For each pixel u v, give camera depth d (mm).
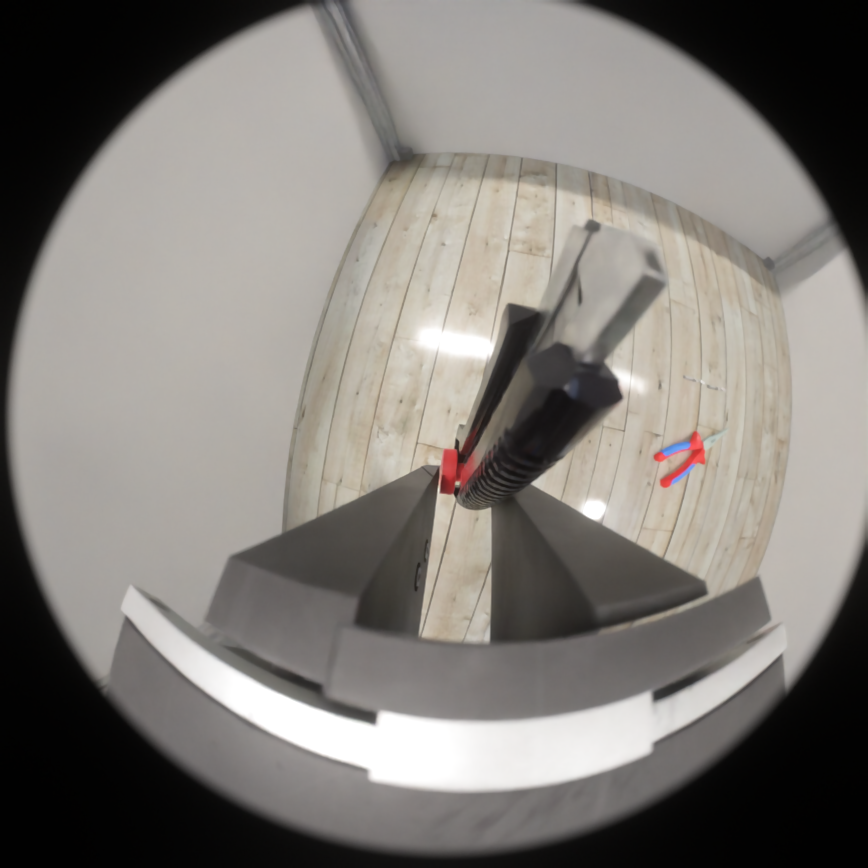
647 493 354
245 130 136
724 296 327
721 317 331
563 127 292
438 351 421
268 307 329
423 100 287
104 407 116
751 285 306
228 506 316
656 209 357
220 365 272
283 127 181
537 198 404
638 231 367
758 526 287
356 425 438
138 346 147
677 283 352
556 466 384
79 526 73
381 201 459
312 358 460
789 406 278
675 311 353
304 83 144
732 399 324
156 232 117
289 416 443
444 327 421
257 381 348
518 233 408
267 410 383
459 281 421
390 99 283
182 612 195
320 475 446
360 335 445
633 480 360
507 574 62
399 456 423
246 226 231
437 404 417
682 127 147
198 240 174
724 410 328
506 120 315
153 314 155
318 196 328
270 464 410
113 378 123
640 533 352
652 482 354
